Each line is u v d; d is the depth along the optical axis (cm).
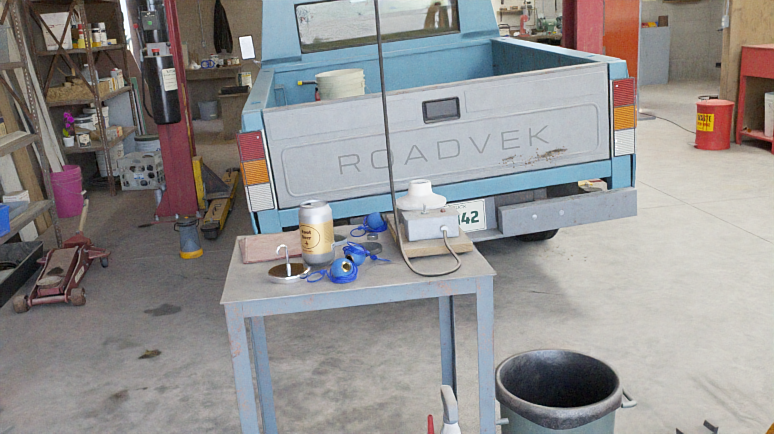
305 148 279.0
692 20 1145.0
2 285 359.1
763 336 277.4
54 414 254.4
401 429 231.9
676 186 507.4
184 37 1051.4
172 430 239.7
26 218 404.5
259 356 168.1
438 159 287.5
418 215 140.7
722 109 607.0
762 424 220.6
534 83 282.6
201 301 351.9
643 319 299.8
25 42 548.6
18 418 253.0
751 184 499.7
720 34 1125.4
